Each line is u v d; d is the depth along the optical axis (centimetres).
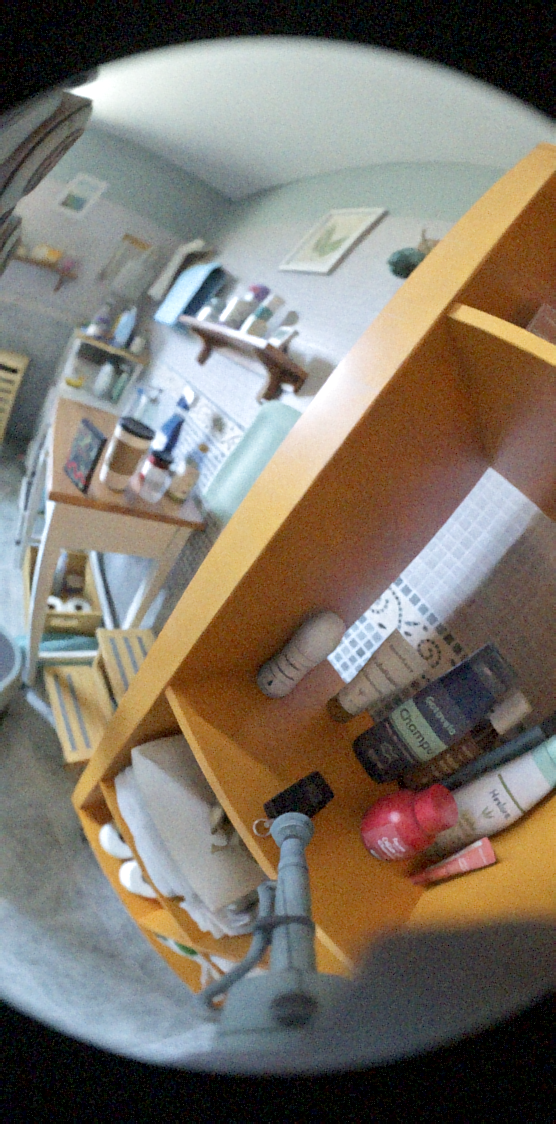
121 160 68.8
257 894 29.2
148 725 32.3
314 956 5.1
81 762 71.0
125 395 143.4
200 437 91.5
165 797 29.4
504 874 12.9
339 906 15.4
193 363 103.3
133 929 39.1
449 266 12.6
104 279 132.6
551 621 32.2
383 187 52.7
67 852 50.1
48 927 25.1
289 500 19.6
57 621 101.9
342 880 18.0
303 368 67.1
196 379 99.4
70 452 55.2
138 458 63.1
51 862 44.3
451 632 42.2
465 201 35.8
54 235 92.9
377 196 54.5
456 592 42.5
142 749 33.2
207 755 23.5
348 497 21.5
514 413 17.6
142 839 33.9
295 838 16.0
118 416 103.3
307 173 77.2
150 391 126.6
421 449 22.3
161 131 50.0
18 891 29.4
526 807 18.2
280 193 91.8
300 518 20.3
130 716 31.8
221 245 114.9
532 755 20.3
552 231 9.1
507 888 10.8
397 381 15.9
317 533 22.6
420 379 16.6
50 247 98.2
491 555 39.4
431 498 29.7
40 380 162.5
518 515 36.9
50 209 75.0
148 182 93.3
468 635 40.4
